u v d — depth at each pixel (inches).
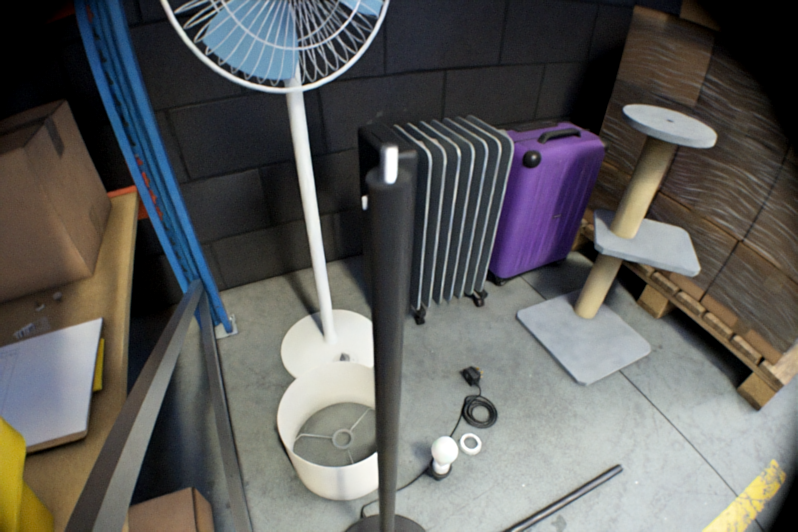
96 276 27.02
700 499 34.89
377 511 35.77
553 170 45.59
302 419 41.87
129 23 33.31
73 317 23.97
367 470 33.29
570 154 45.31
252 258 56.93
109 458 12.08
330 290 58.25
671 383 45.20
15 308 24.69
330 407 43.88
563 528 34.09
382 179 7.21
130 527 29.95
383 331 9.72
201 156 44.93
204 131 43.24
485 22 47.42
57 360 20.53
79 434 17.30
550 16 49.93
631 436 40.45
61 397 18.75
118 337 22.68
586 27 53.05
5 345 21.35
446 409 43.53
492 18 47.38
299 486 37.51
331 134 49.73
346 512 35.72
